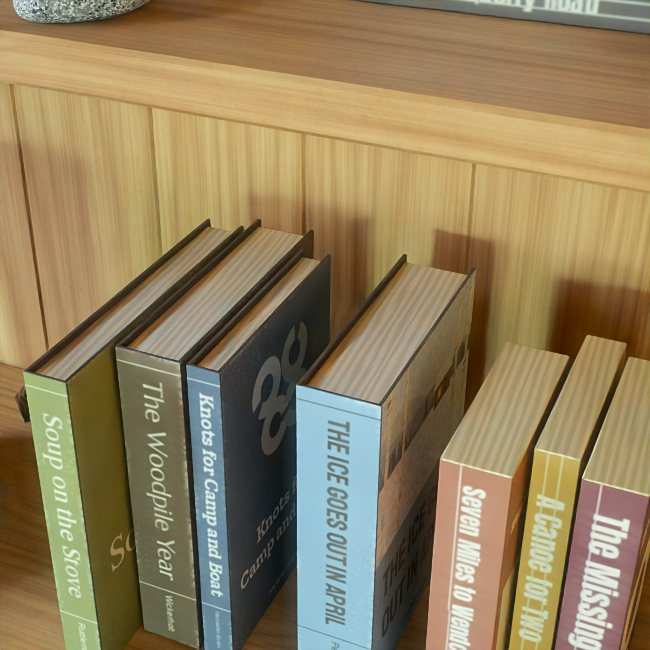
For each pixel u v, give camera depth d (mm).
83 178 761
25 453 784
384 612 594
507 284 669
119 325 570
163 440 566
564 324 666
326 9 438
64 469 550
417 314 582
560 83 368
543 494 517
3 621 651
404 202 671
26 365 873
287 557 673
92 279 802
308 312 618
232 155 704
